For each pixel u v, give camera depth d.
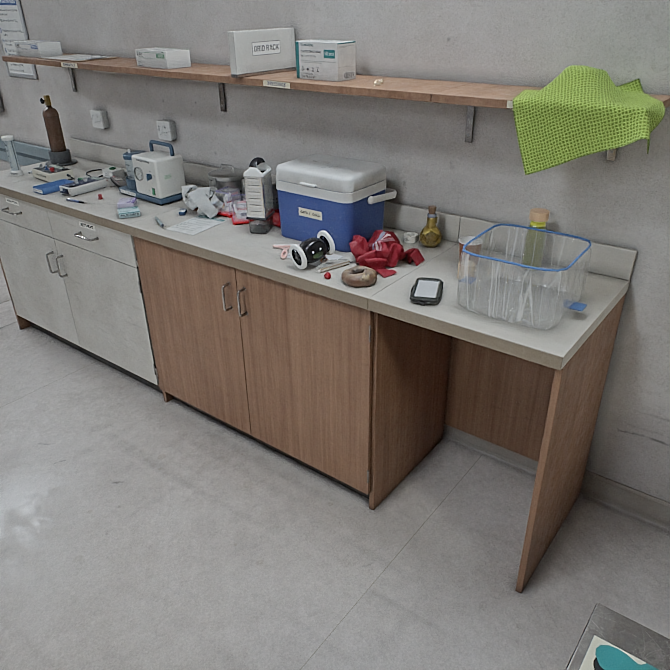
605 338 1.952
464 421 2.627
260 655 1.862
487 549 2.197
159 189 2.743
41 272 3.244
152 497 2.452
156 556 2.195
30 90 3.700
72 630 1.948
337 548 2.211
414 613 1.978
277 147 2.699
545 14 1.858
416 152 2.297
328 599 2.028
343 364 2.124
